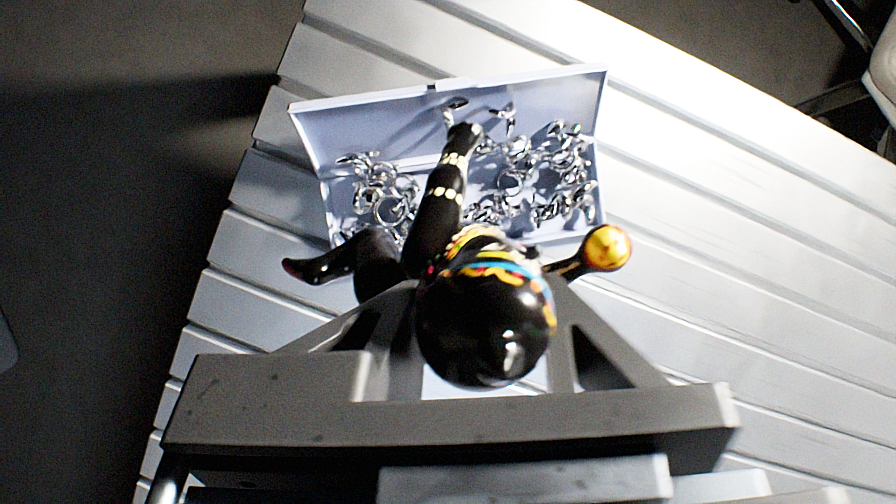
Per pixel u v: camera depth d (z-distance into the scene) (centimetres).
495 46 37.9
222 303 37.4
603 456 7.1
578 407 7.5
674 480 7.3
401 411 7.6
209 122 120.7
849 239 42.7
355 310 11.5
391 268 15.9
